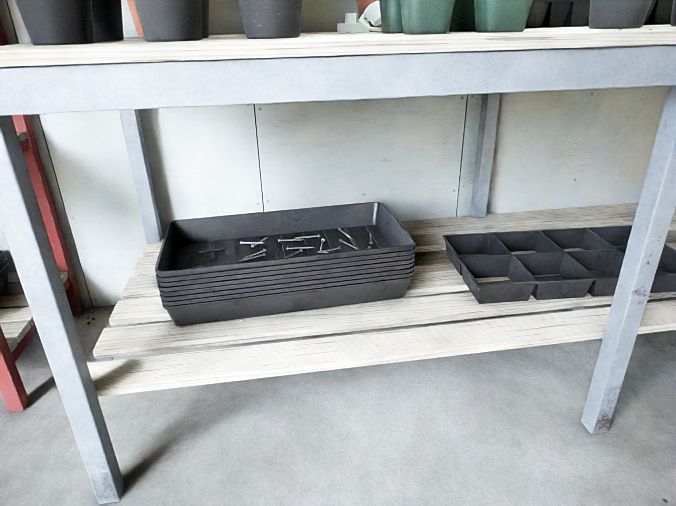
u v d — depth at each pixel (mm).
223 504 902
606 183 1641
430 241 1376
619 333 920
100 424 850
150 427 1080
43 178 1331
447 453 997
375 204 1269
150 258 1316
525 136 1524
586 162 1595
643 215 836
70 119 1306
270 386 1195
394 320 1018
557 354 1282
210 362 901
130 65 582
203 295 971
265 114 1376
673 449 992
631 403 1113
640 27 812
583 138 1556
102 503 907
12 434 1070
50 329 737
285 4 691
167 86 598
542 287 1055
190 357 917
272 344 948
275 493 921
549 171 1589
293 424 1079
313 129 1415
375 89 637
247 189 1462
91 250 1471
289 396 1161
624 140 1581
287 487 932
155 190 1422
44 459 1006
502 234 1286
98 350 944
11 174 633
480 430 1051
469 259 1156
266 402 1144
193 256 1131
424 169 1520
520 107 1480
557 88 674
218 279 964
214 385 1202
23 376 1250
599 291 1075
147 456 1007
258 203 1486
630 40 653
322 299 1045
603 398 990
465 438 1031
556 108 1499
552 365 1242
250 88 614
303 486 933
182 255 1138
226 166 1423
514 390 1162
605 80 679
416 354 917
